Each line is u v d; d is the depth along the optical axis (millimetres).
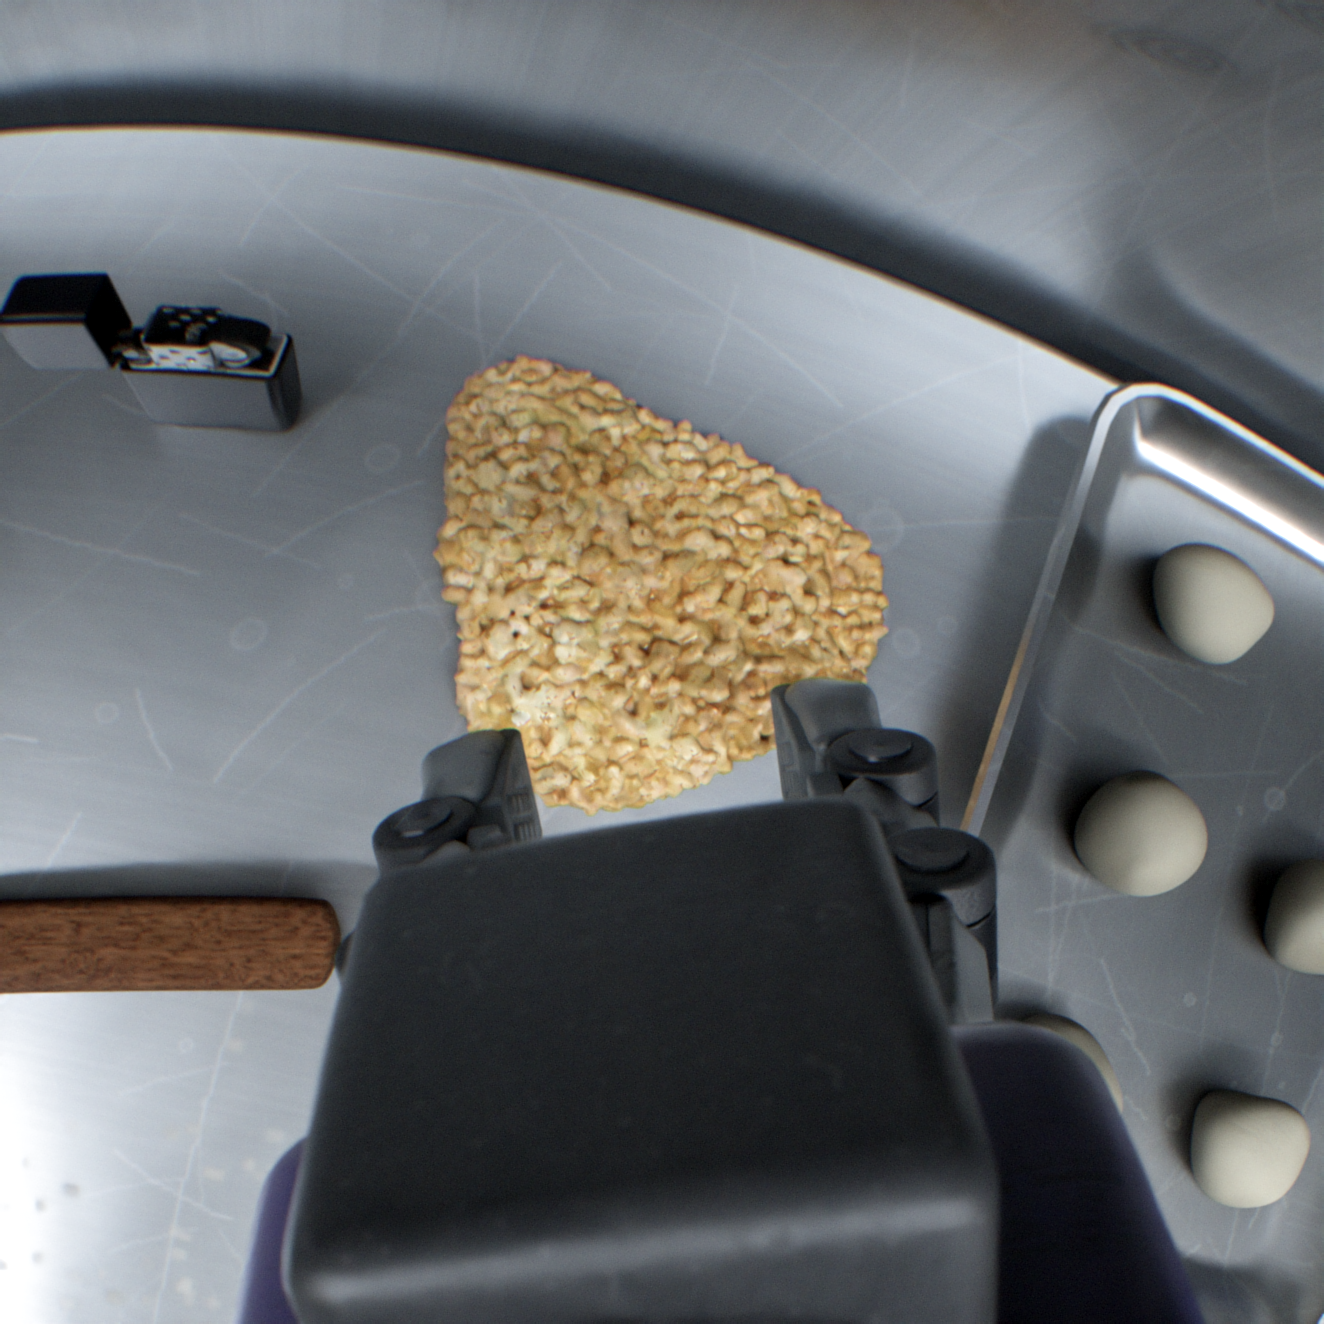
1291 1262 317
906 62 141
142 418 199
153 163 172
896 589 249
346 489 216
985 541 249
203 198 180
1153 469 247
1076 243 194
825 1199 58
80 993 237
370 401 211
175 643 219
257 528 215
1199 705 269
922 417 237
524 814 171
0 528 199
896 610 251
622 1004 67
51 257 175
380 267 199
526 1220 58
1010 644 258
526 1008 68
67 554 205
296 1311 61
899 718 259
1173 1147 303
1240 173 145
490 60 158
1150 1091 297
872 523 243
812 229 221
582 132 189
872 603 243
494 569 223
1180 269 190
